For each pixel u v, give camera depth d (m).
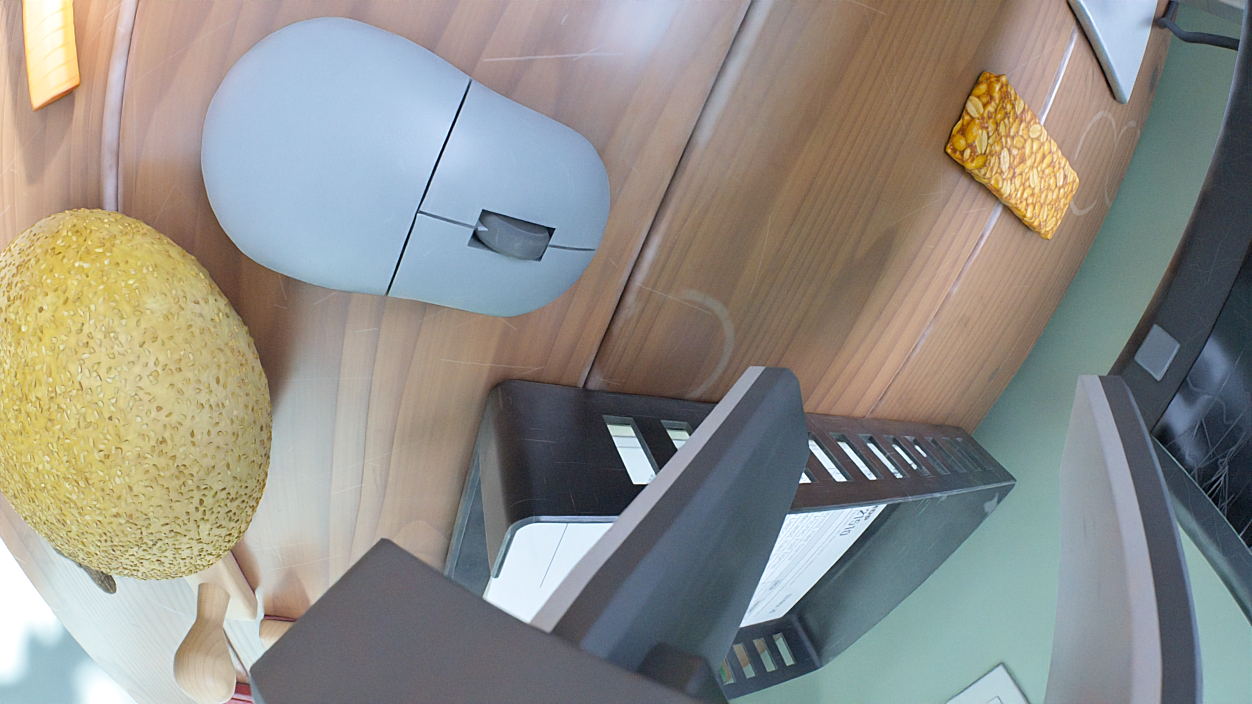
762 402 0.076
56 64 0.054
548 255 0.127
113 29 0.067
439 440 0.185
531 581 0.247
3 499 0.108
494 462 0.151
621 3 0.119
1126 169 0.244
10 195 0.068
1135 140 0.230
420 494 0.198
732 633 0.067
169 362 0.087
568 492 0.139
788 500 0.082
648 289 0.177
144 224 0.095
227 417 0.103
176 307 0.091
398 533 0.207
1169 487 0.105
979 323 0.265
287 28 0.079
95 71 0.070
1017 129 0.169
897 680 0.385
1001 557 0.333
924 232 0.205
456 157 0.099
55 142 0.072
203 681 0.126
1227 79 0.159
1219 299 0.094
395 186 0.095
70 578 0.151
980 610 0.336
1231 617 0.134
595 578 0.051
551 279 0.134
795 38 0.138
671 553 0.054
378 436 0.174
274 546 0.189
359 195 0.093
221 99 0.078
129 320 0.078
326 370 0.152
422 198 0.106
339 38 0.081
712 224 0.170
